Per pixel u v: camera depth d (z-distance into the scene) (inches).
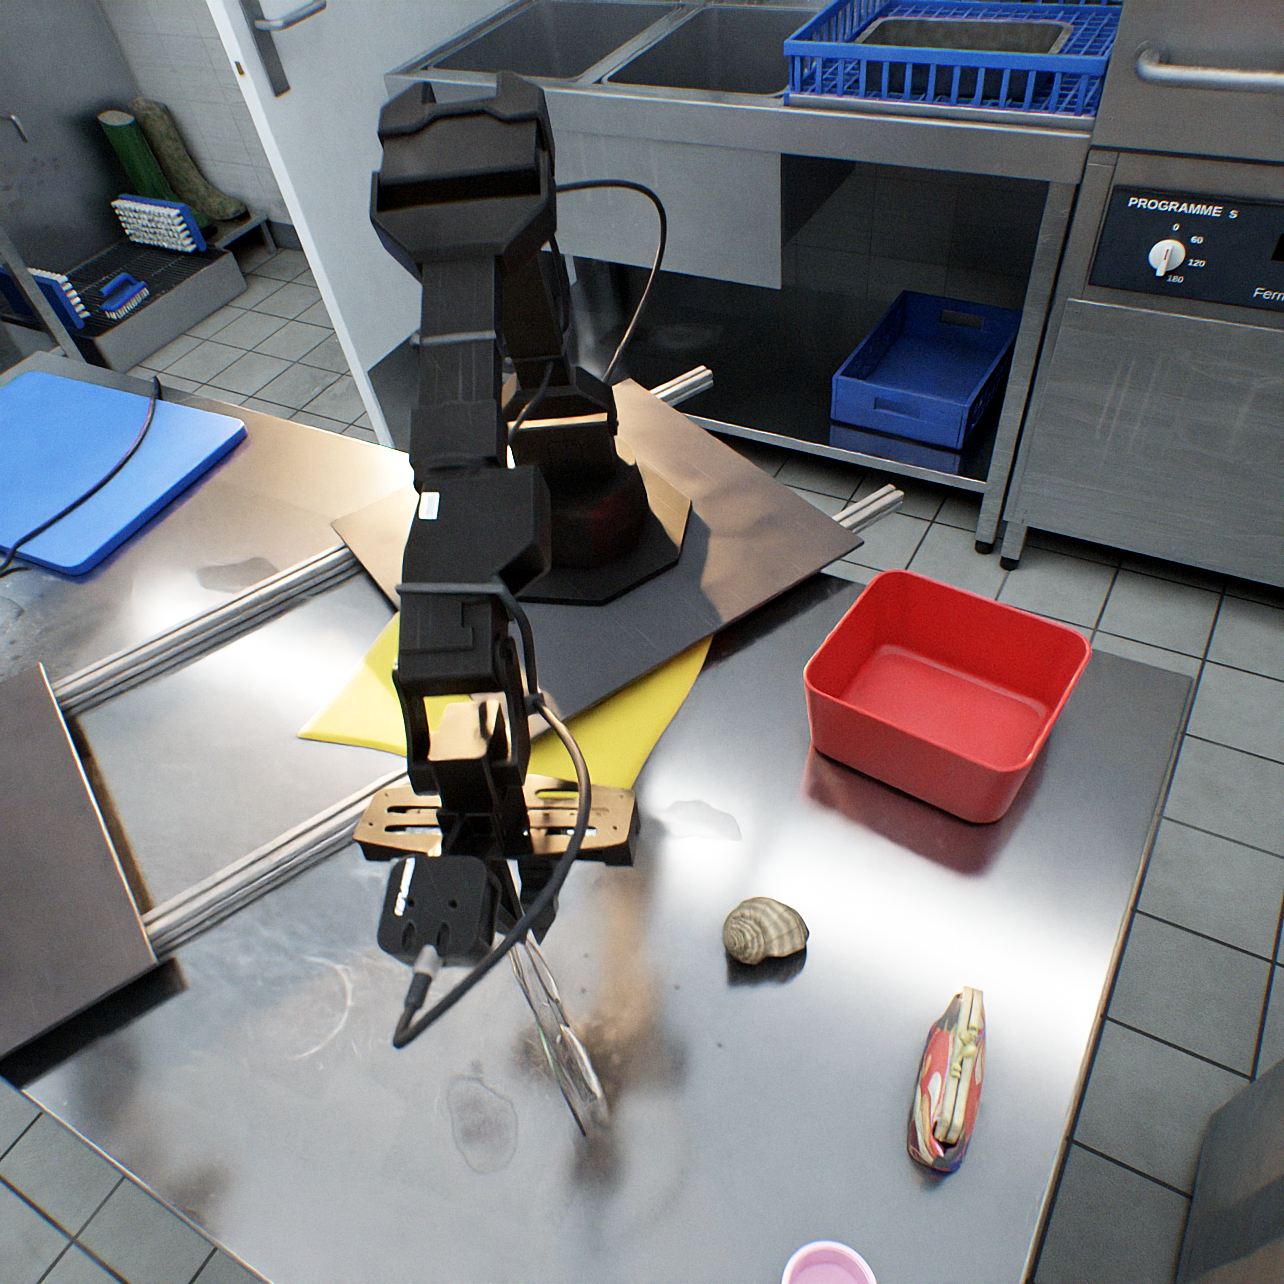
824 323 97.41
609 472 34.44
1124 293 61.37
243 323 127.23
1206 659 74.57
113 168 132.10
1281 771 67.57
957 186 88.73
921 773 27.93
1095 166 57.01
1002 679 31.30
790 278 104.00
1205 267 57.73
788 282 104.47
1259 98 50.41
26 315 122.96
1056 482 73.45
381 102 84.33
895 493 37.32
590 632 33.93
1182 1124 53.89
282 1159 24.48
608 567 35.50
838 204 95.46
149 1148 25.01
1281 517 66.76
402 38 84.15
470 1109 24.78
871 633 32.21
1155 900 62.48
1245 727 70.21
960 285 95.35
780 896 27.71
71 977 27.33
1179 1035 56.96
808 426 86.58
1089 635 77.37
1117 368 64.83
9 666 37.57
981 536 83.00
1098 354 64.77
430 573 18.38
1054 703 30.30
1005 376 86.72
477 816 18.80
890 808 29.19
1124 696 30.93
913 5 74.56
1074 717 30.62
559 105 71.64
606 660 32.99
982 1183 22.44
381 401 95.89
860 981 25.85
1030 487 74.90
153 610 38.80
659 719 32.31
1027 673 30.51
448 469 19.01
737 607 33.94
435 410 19.77
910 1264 21.56
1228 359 60.96
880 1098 23.88
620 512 34.50
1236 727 70.30
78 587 40.27
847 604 34.87
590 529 34.23
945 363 90.07
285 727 33.96
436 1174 23.85
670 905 27.90
